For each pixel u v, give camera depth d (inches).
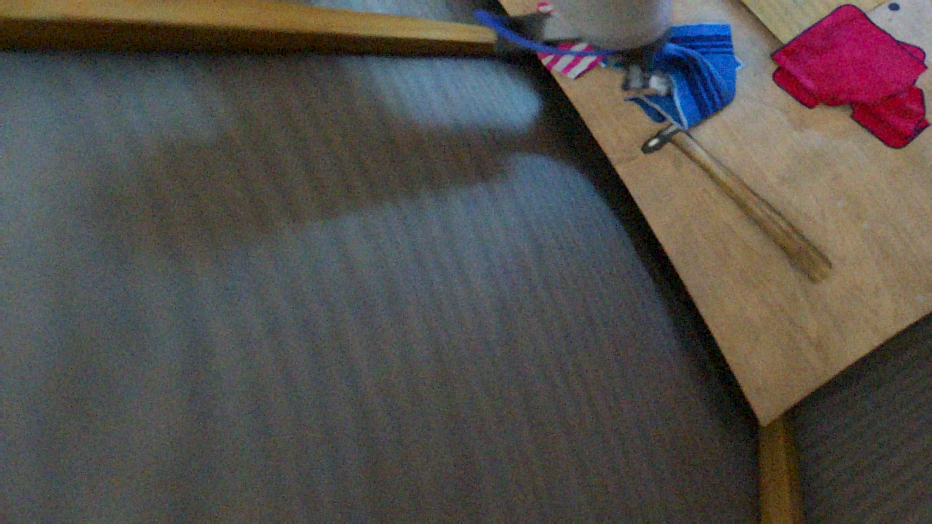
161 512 8.71
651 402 19.21
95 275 9.36
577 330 17.71
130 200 10.23
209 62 13.05
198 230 10.67
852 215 24.56
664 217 24.44
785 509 21.40
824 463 23.63
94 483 8.38
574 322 17.79
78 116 10.53
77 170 10.00
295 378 10.58
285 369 10.52
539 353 15.73
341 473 10.50
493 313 15.05
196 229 10.65
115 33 11.21
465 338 13.88
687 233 24.29
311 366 10.86
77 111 10.57
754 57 26.45
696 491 18.97
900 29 26.95
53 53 10.98
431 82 19.27
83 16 10.45
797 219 24.48
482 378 13.72
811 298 23.73
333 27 15.14
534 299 16.73
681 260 24.02
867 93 24.69
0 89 10.08
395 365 12.11
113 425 8.72
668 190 24.73
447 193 16.20
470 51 22.77
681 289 26.65
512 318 15.54
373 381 11.60
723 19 26.98
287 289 11.21
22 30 10.19
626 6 10.55
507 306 15.62
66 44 11.01
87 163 10.15
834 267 24.03
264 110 13.21
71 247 9.36
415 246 14.13
